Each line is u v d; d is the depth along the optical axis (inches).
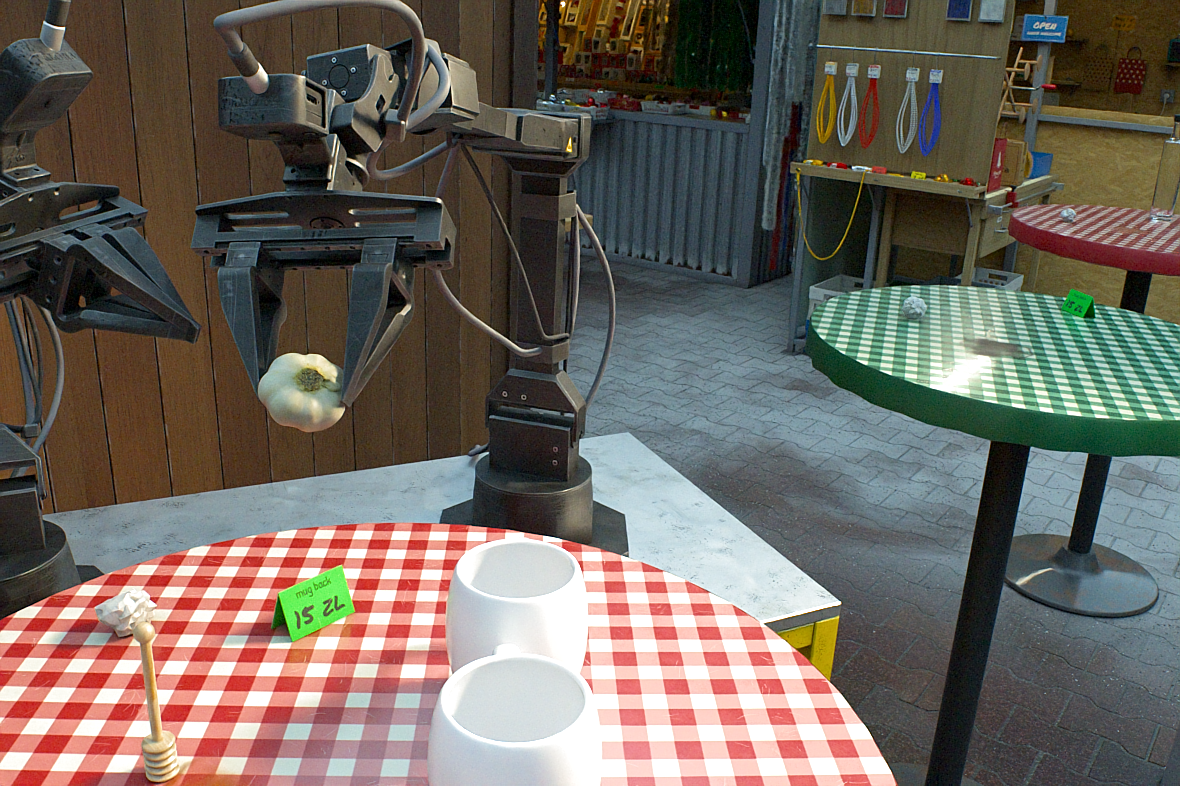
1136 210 117.11
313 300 88.14
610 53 294.56
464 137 35.04
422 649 30.86
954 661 72.35
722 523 45.92
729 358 193.00
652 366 187.00
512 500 40.85
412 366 99.69
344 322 91.50
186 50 73.58
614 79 294.36
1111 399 54.61
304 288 87.19
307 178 22.74
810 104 187.10
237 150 78.68
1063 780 86.51
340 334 91.46
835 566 120.41
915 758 88.79
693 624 32.73
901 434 160.44
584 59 301.28
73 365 72.13
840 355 60.51
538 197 39.08
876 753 27.12
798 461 148.98
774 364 190.76
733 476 143.27
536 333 40.75
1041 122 213.21
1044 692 98.34
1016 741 91.27
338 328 91.11
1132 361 61.28
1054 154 213.25
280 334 86.15
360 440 96.35
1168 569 122.18
